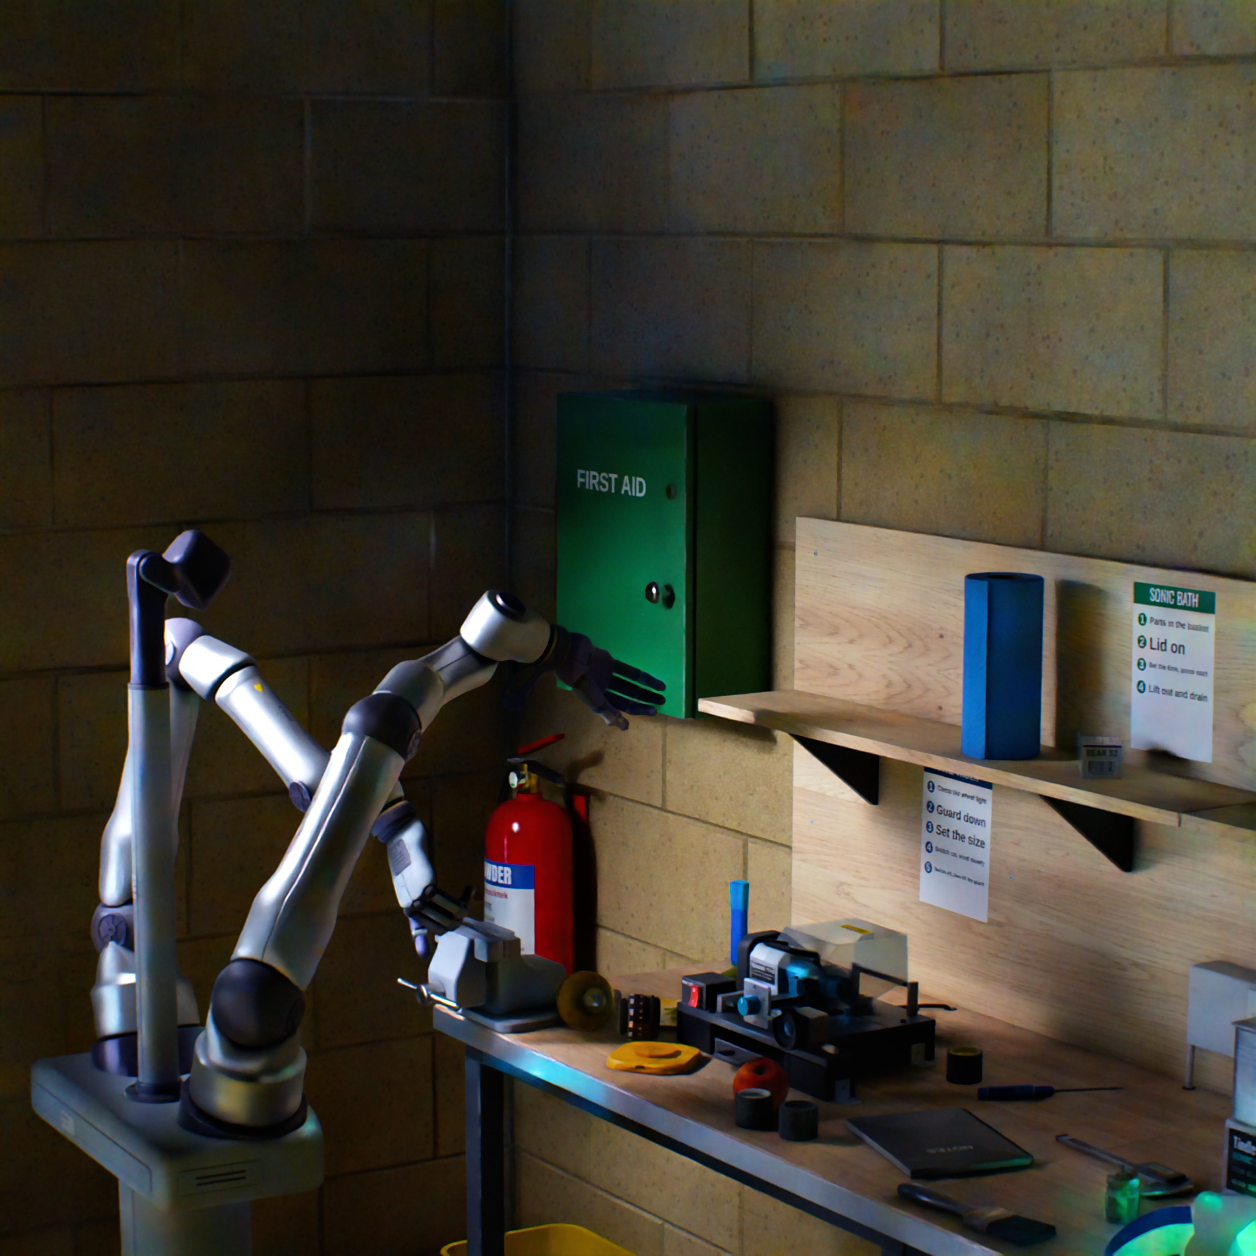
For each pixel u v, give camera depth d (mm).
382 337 4900
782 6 4316
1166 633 3697
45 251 4563
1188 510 3680
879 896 4234
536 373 4969
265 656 4853
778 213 4361
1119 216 3746
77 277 4597
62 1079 3873
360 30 4812
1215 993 3592
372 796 3694
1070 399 3852
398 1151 5091
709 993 3863
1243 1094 3202
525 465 5014
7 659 4606
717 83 4471
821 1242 4446
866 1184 3327
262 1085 3605
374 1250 5086
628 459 4463
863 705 4225
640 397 4483
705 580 4378
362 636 4943
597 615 4566
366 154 4845
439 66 4898
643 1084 3721
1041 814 3924
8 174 4514
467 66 4926
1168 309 3691
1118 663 3777
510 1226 5238
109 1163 3707
